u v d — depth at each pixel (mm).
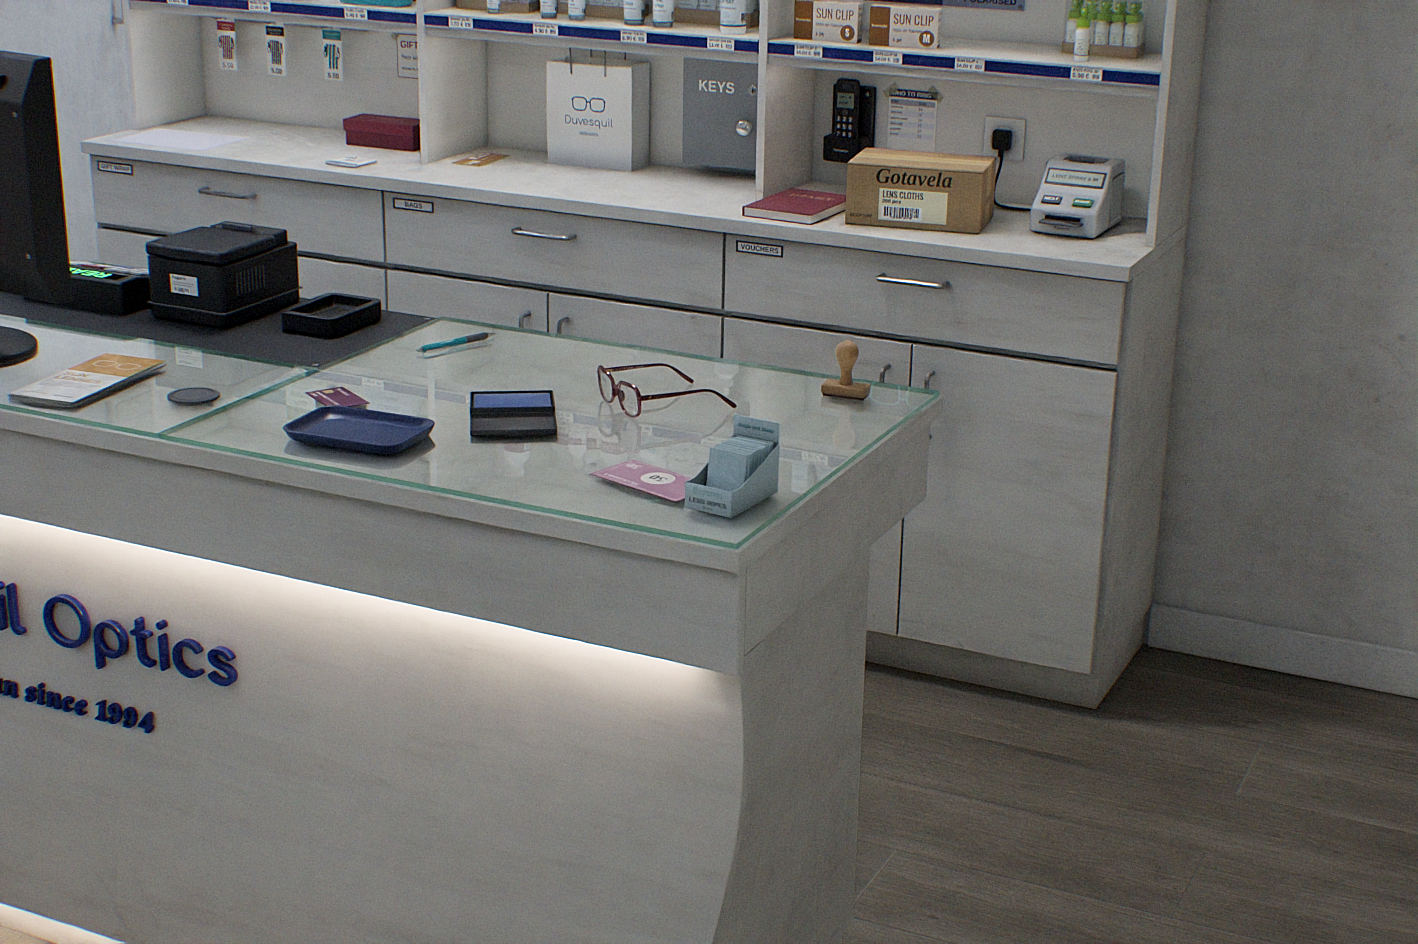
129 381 2800
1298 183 3924
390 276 4395
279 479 2527
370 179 4329
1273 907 3353
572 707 2541
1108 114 4032
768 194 4157
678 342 4134
